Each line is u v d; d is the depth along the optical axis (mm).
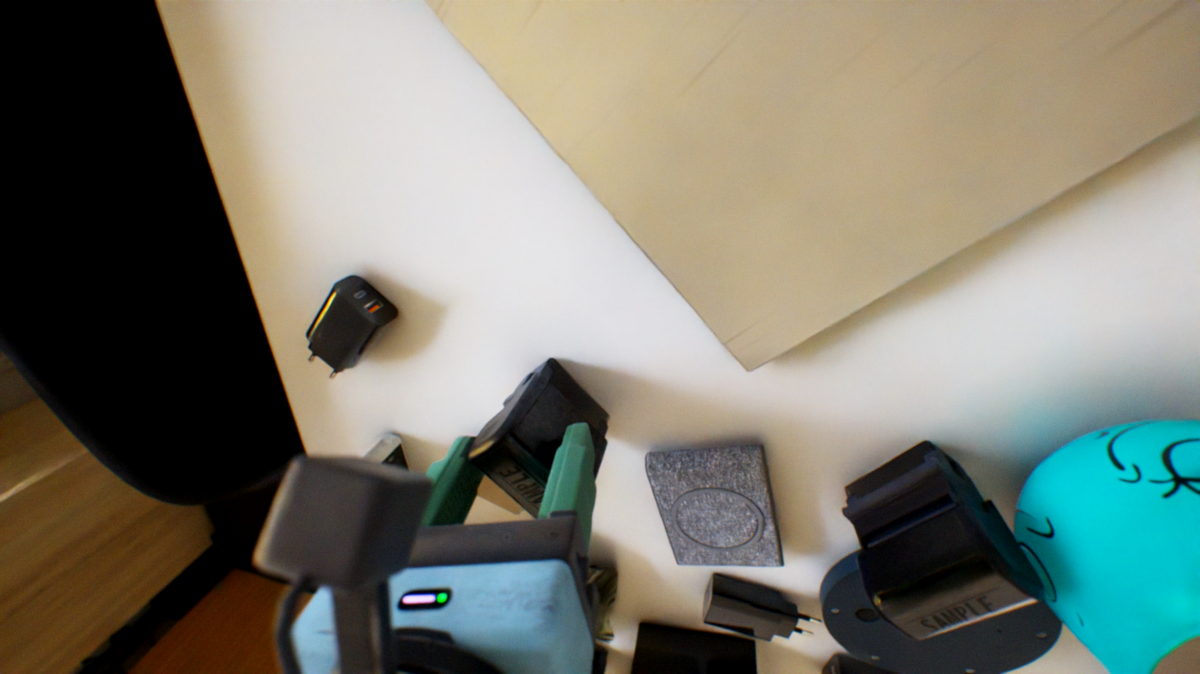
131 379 330
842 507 309
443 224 272
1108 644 189
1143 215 193
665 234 227
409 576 161
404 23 222
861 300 221
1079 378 232
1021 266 213
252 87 257
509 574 154
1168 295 205
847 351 253
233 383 387
